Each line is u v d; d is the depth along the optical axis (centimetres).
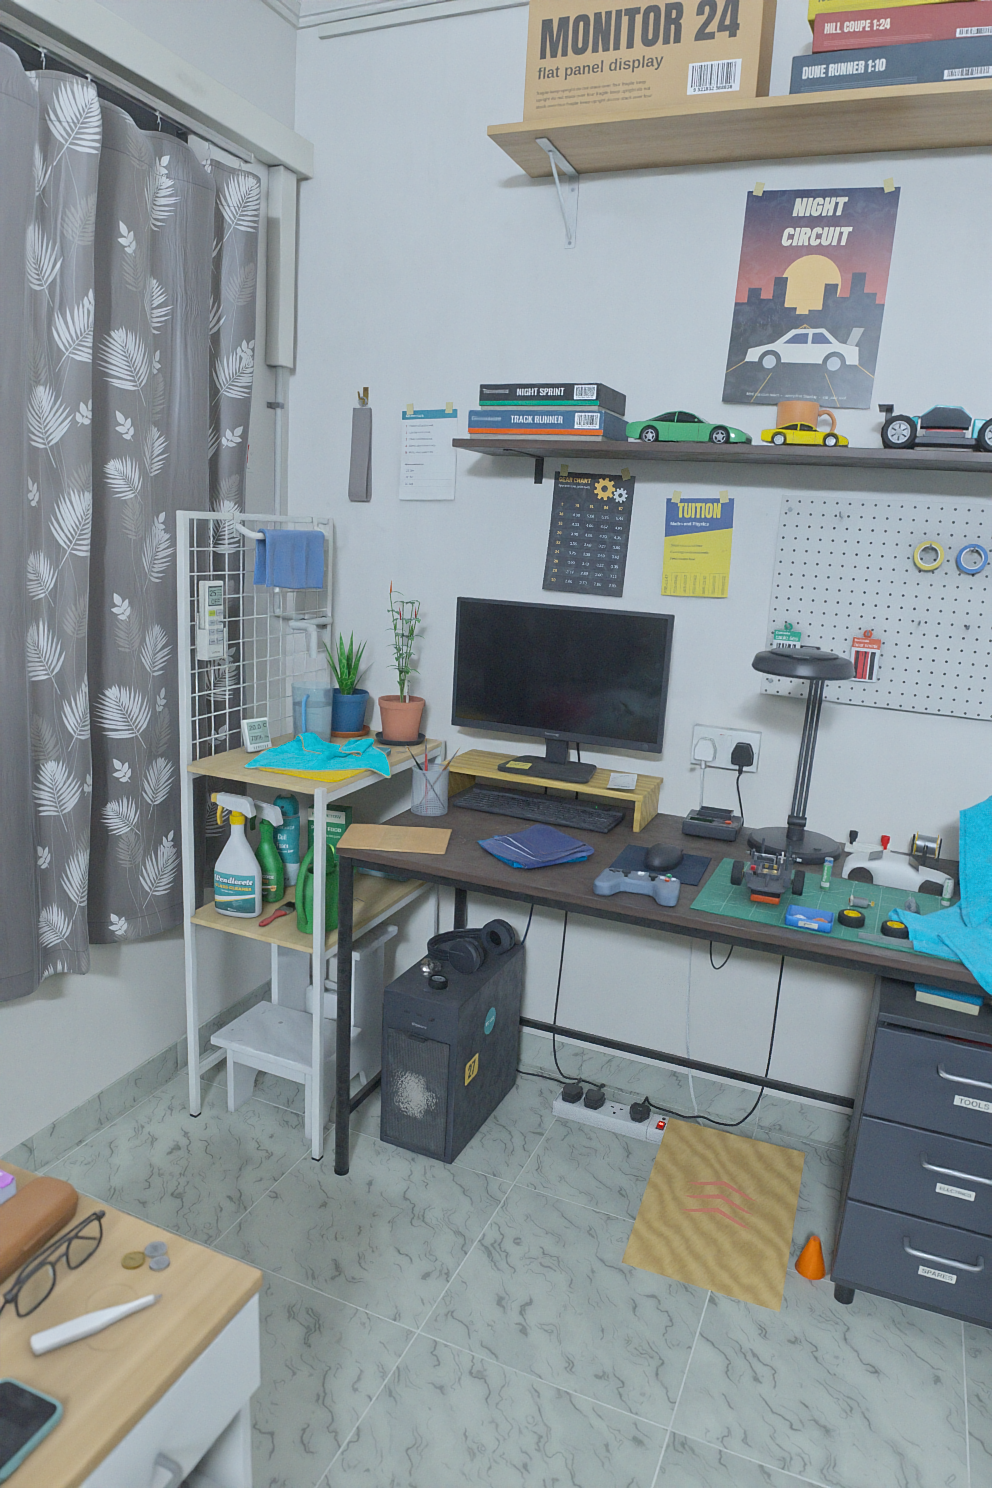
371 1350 158.7
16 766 169.9
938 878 178.0
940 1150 158.1
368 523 239.9
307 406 240.5
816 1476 139.3
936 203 179.0
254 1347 100.5
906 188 180.5
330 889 203.1
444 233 218.2
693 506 207.9
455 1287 173.7
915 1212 161.7
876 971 151.2
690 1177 199.9
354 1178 201.9
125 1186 194.7
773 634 204.3
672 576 212.0
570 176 204.4
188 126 184.4
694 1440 144.8
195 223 185.9
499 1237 187.1
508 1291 173.4
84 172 157.5
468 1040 205.0
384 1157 209.4
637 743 209.3
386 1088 208.7
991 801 170.7
